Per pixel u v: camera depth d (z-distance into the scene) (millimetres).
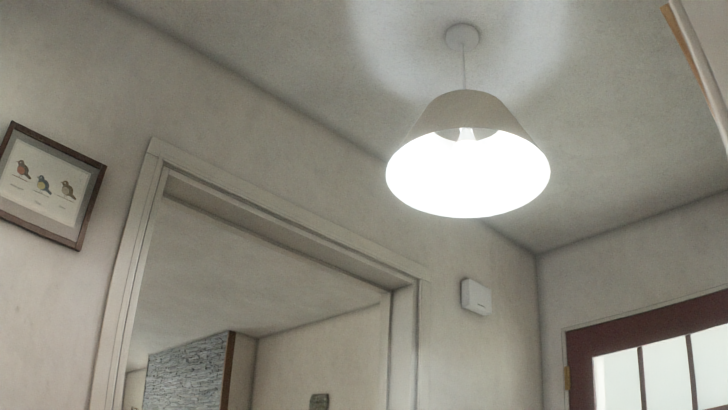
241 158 1360
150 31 1222
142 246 1079
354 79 1452
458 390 1753
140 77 1172
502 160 1218
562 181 1885
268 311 3290
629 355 1975
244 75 1428
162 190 1154
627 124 1572
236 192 1305
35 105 933
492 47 1327
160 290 3056
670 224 2018
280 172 1451
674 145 1647
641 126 1574
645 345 1934
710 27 355
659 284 1969
